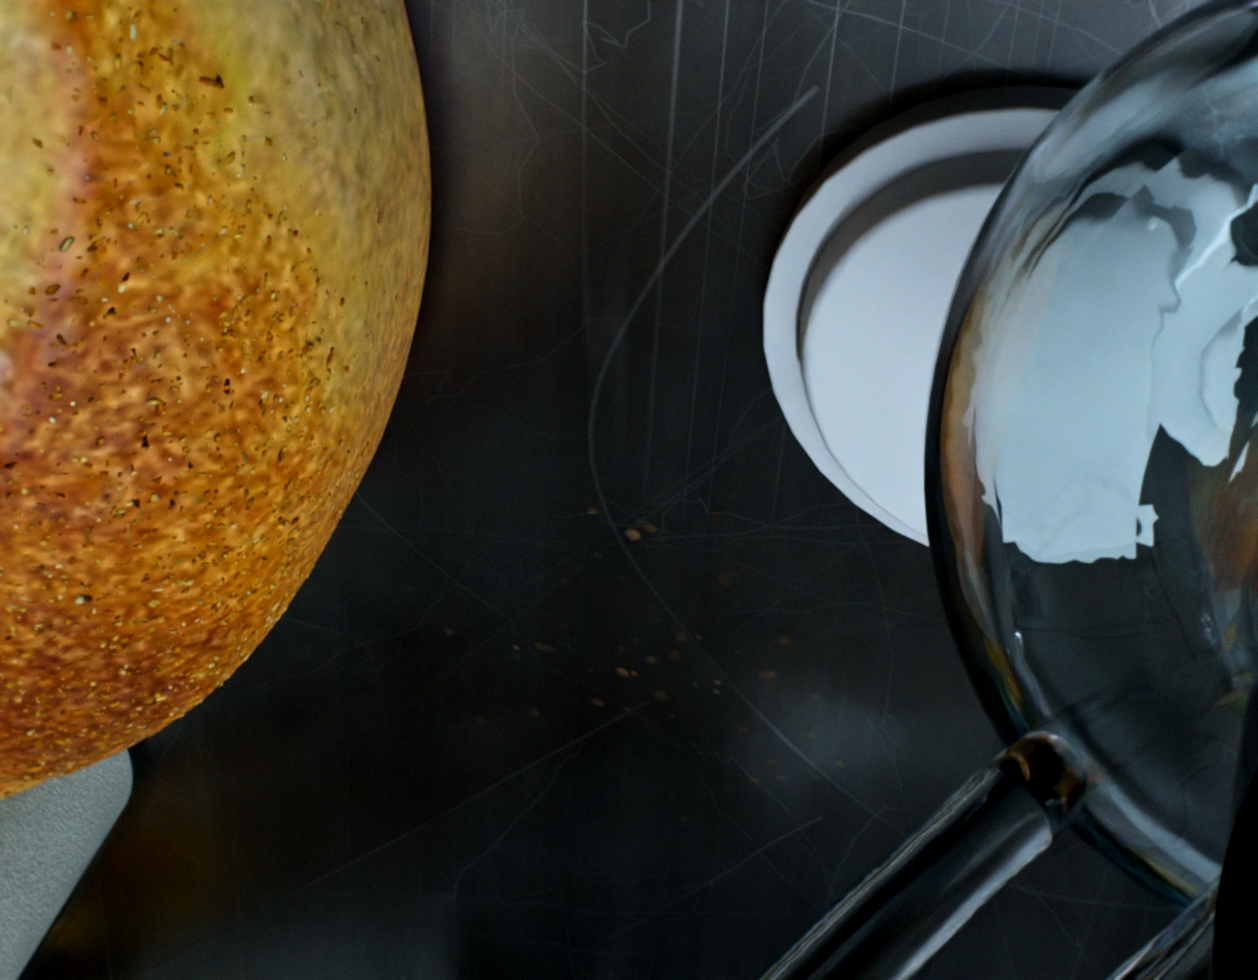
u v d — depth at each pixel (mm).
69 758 374
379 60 335
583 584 422
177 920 517
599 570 419
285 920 506
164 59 293
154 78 293
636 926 477
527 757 454
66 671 344
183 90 296
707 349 383
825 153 355
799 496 397
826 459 380
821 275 352
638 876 467
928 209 337
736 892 463
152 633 345
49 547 321
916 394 357
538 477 409
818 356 358
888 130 344
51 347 300
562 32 353
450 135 370
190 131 298
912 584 403
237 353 316
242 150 304
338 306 330
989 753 422
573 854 468
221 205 304
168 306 305
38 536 319
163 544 329
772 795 443
